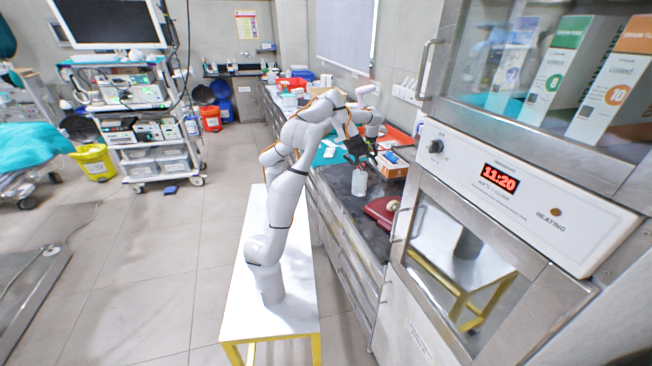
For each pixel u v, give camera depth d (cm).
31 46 379.7
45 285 175.3
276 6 384.6
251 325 94.7
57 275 186.7
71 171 320.7
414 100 194.0
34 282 171.7
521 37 50.4
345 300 175.3
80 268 196.2
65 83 380.8
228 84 473.8
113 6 209.6
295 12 394.7
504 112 57.1
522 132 42.0
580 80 46.3
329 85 336.0
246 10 419.2
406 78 202.3
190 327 159.2
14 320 150.3
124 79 223.2
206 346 150.0
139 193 281.2
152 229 233.2
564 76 45.1
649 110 41.2
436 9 162.3
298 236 133.9
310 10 384.5
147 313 166.6
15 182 163.3
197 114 278.3
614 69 39.0
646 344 80.7
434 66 57.3
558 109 49.0
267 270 91.2
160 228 234.4
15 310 155.2
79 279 187.9
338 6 277.4
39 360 143.2
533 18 47.9
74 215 249.0
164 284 184.9
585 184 35.3
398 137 198.5
